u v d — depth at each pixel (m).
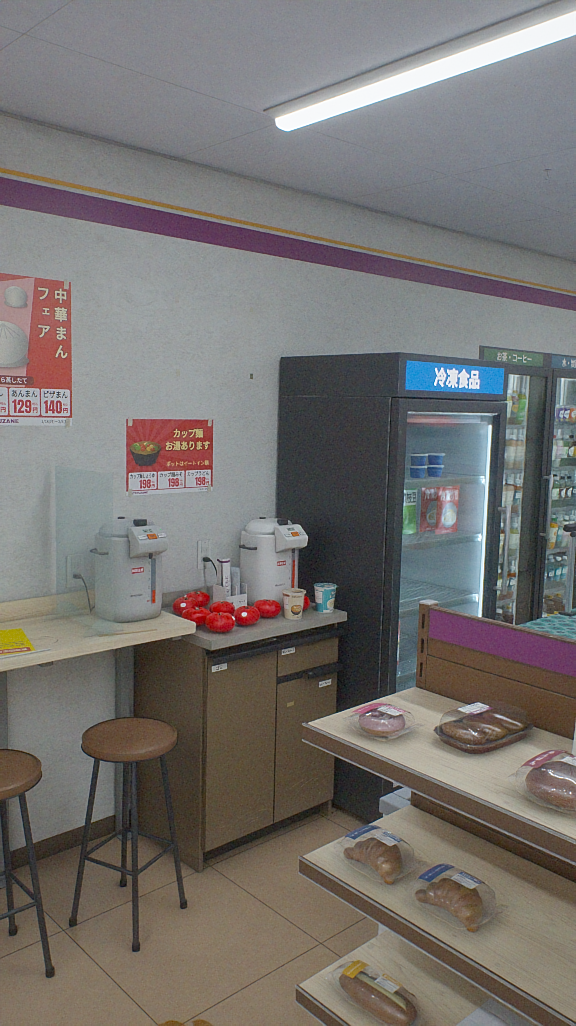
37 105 2.729
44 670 3.117
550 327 5.184
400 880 1.449
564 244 4.760
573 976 1.217
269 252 3.621
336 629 3.429
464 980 1.570
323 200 3.802
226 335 3.516
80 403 3.098
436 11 2.017
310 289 3.807
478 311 4.672
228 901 2.952
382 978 1.494
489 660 1.561
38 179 2.899
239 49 2.258
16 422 2.940
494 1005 1.507
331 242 3.860
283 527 3.420
